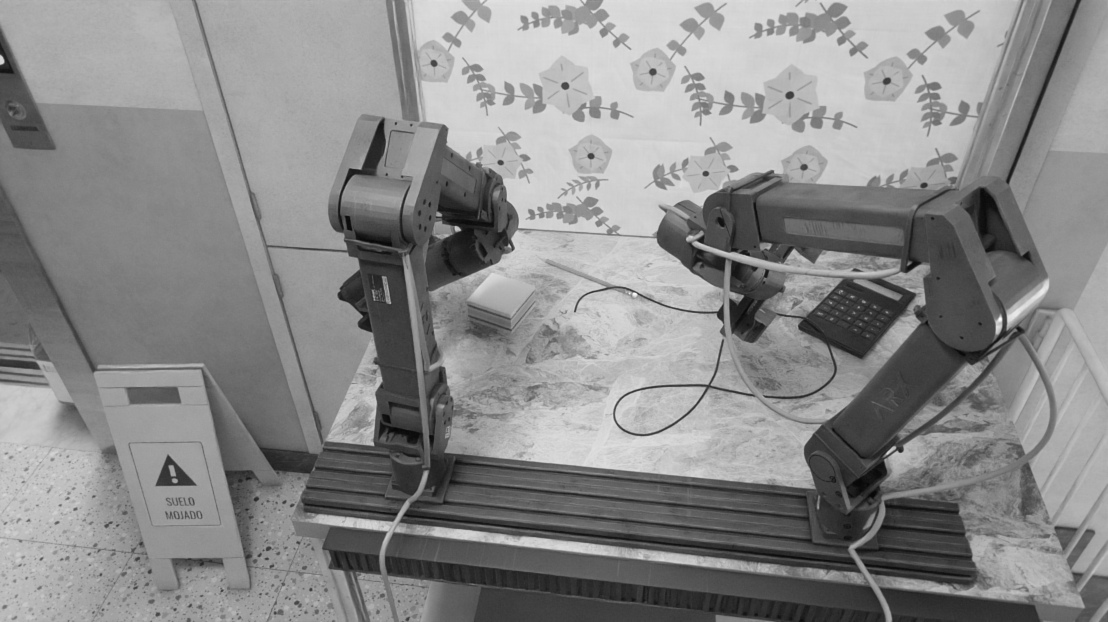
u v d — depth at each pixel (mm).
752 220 809
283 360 1952
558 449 1074
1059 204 1428
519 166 1376
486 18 1223
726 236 837
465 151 1373
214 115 1546
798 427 1094
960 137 1237
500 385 1165
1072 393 1455
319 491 999
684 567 941
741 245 835
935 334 702
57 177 1699
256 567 1998
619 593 945
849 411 821
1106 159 1366
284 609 1910
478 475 1007
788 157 1297
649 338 1234
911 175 1287
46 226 1790
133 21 1451
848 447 839
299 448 2167
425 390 898
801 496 976
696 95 1253
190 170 1640
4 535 2082
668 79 1243
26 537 2076
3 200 1744
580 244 1421
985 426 1088
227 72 1492
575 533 961
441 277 1066
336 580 1107
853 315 1245
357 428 1109
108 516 2120
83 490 2186
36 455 2281
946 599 904
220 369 2010
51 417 2389
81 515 2124
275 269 1780
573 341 1233
